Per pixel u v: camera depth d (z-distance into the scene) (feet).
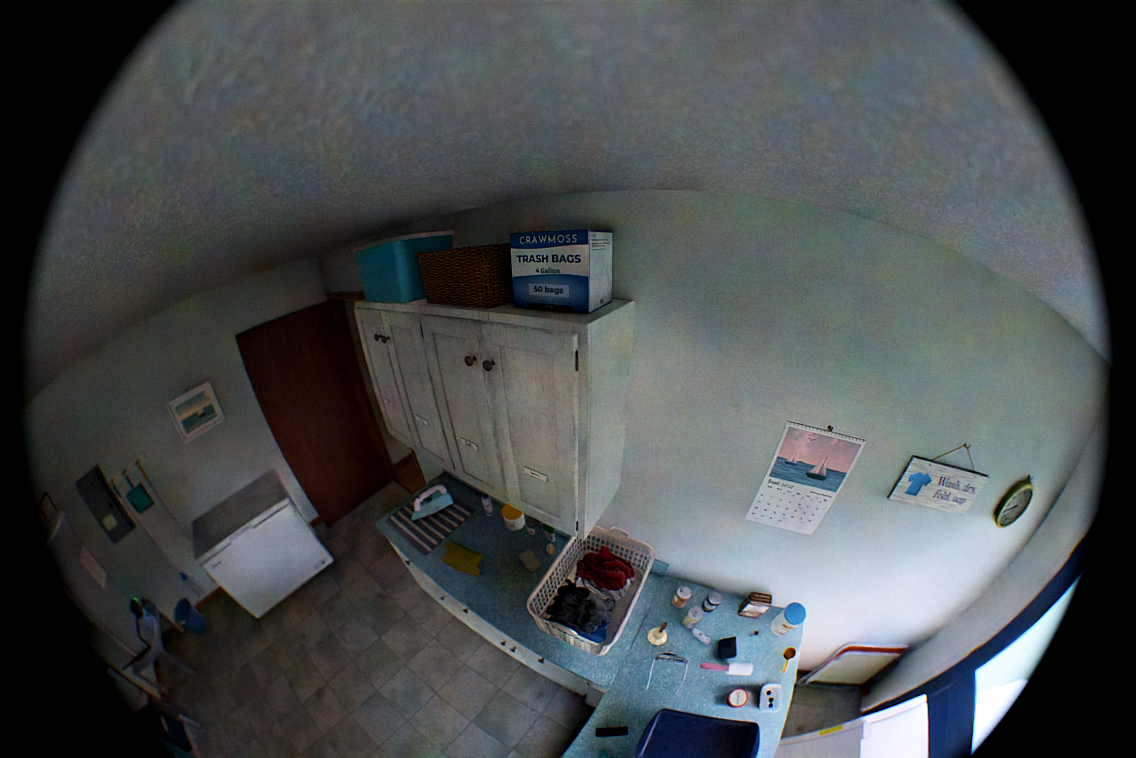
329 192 1.231
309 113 0.418
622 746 1.863
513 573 4.292
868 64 0.167
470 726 3.401
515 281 2.561
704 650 2.912
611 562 3.937
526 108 0.742
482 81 0.533
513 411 2.822
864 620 2.436
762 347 2.394
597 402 2.585
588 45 0.397
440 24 0.273
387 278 3.276
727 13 0.218
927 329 1.405
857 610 2.491
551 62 0.470
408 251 3.066
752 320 2.358
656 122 0.837
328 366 7.252
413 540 4.717
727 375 2.671
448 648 5.022
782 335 2.254
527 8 0.267
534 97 0.664
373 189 1.476
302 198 1.143
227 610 3.726
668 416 3.178
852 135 0.477
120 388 1.921
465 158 1.248
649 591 3.912
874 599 2.288
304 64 0.231
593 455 2.792
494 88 0.582
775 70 0.346
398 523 5.031
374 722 2.949
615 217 2.622
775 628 2.847
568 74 0.532
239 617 3.770
